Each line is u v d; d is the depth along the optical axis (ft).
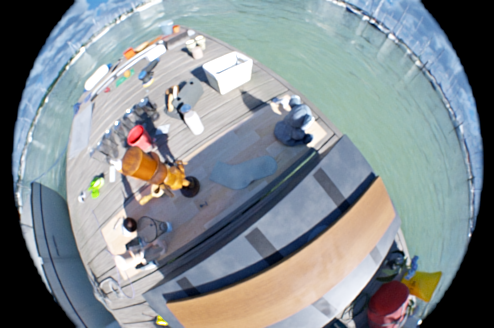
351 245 0.886
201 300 0.737
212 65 2.052
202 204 1.729
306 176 1.148
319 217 1.033
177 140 2.027
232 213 1.709
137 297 1.124
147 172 0.810
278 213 1.048
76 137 1.842
